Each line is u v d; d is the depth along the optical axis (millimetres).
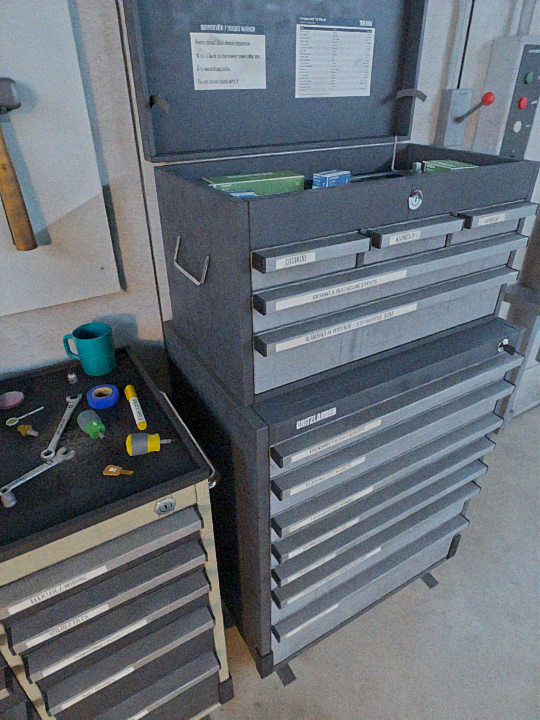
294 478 834
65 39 765
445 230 809
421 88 1200
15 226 812
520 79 1237
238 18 885
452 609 1489
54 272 923
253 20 900
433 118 1264
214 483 847
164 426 839
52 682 780
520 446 2140
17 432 826
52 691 781
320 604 1125
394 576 1319
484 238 931
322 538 949
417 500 1121
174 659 937
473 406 1021
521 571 1601
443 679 1316
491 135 1319
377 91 1108
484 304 1035
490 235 933
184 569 768
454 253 863
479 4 1173
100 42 815
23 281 902
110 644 812
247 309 711
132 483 721
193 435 951
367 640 1409
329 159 1058
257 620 1074
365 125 1133
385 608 1494
